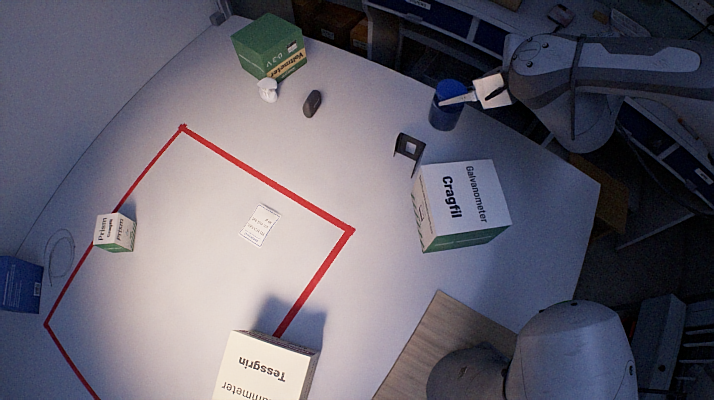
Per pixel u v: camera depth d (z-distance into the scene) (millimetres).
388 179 659
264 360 411
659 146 709
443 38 1116
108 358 496
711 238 1095
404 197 643
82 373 476
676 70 166
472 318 538
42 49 452
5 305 420
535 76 286
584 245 596
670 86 171
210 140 703
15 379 441
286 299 562
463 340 522
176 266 583
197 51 843
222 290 567
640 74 193
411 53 1769
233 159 680
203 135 710
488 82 473
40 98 506
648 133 729
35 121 518
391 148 689
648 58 187
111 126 737
